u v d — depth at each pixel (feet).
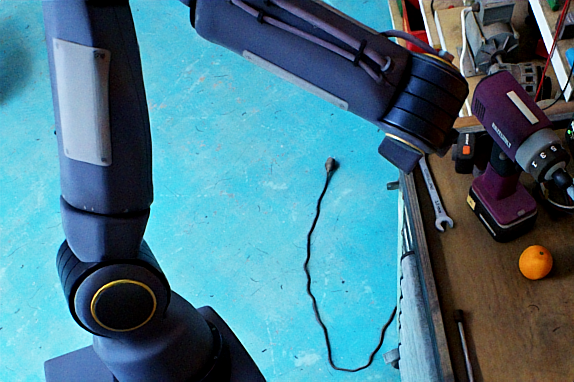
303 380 5.851
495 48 4.475
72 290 1.848
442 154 1.994
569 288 2.637
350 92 1.525
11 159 7.356
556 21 3.126
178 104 7.550
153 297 1.978
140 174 1.760
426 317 2.767
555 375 2.473
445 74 1.496
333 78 1.500
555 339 2.539
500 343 2.549
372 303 6.156
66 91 1.543
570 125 2.884
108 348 2.117
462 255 2.747
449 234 2.801
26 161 7.324
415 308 2.808
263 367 5.940
